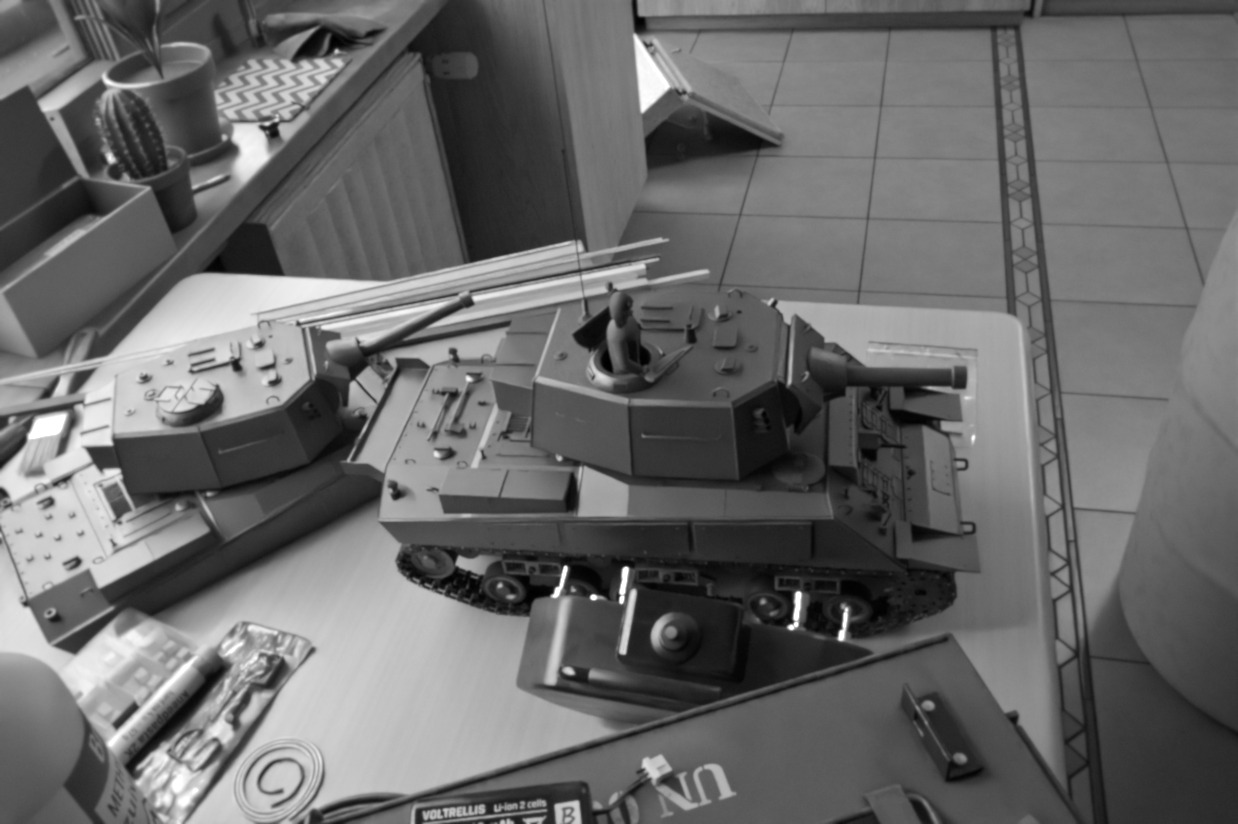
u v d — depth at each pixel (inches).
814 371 25.78
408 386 30.84
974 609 28.17
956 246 94.17
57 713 18.55
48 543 31.29
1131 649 61.15
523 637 28.97
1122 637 61.82
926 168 105.08
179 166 46.84
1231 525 49.63
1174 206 95.50
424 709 27.53
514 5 74.34
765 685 20.64
